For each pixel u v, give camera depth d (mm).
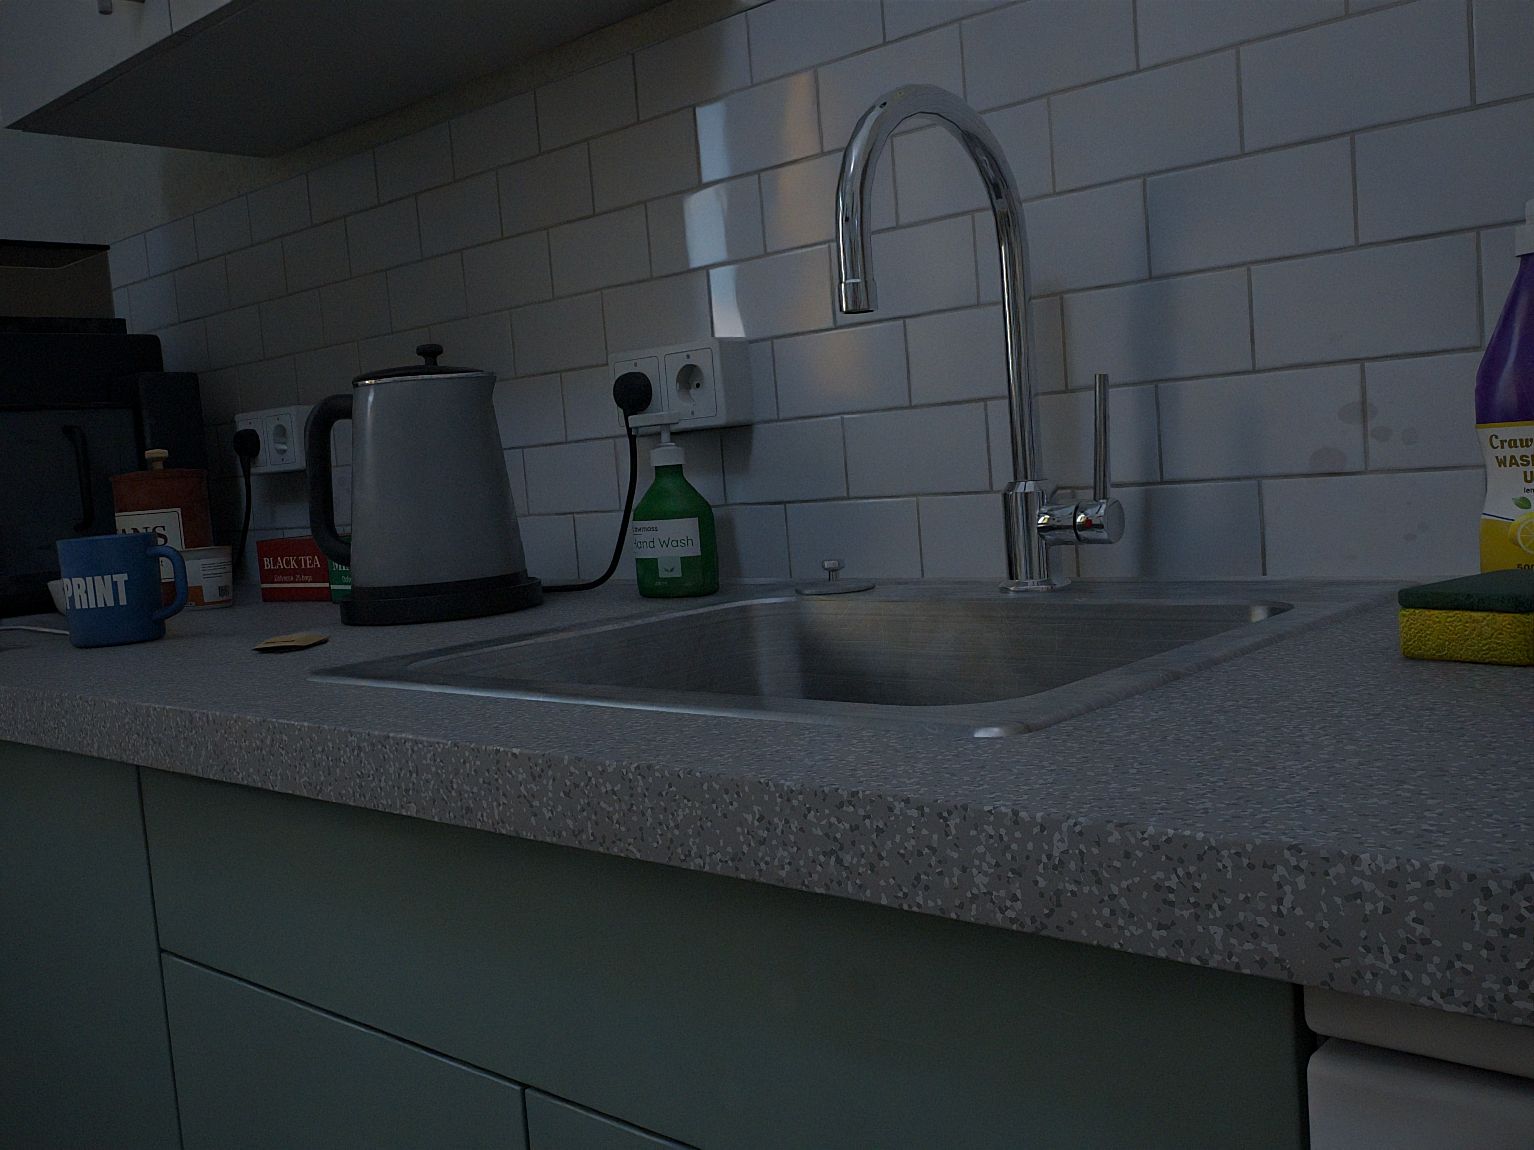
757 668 1174
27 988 1162
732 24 1296
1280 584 986
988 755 536
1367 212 948
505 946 714
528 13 1347
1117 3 1048
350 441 1791
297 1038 869
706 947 616
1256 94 988
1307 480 996
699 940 618
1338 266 965
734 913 602
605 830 589
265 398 1916
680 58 1344
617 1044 664
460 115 1570
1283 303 993
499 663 993
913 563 1230
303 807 832
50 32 1495
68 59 1475
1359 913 384
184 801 934
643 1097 656
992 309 1149
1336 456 980
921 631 1090
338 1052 837
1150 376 1065
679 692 728
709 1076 624
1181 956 420
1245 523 1029
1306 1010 429
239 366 1951
